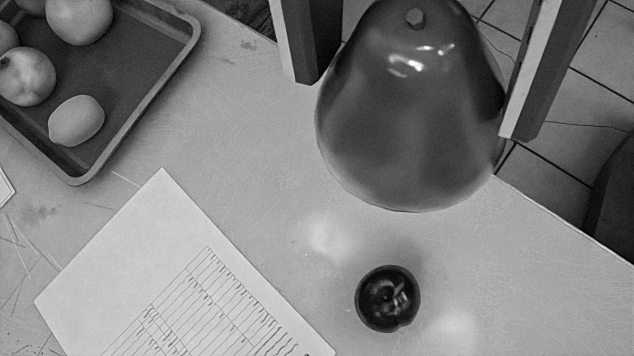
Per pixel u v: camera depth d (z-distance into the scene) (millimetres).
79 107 533
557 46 85
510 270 430
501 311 420
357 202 483
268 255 482
